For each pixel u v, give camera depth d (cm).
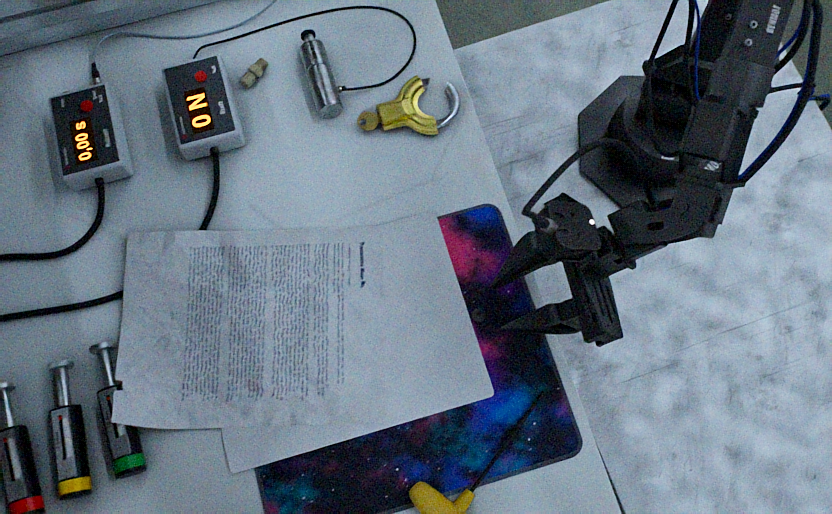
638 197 100.5
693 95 87.0
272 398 79.6
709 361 94.6
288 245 84.9
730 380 93.8
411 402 79.4
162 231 84.8
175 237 84.6
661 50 108.4
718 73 65.8
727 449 91.3
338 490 76.8
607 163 102.1
